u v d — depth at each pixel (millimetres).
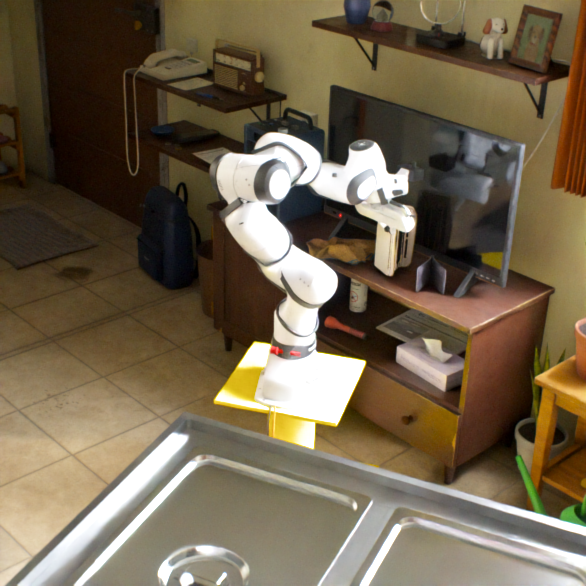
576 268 3044
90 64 4678
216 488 1682
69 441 3266
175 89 3767
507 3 2953
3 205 4983
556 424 3200
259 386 2809
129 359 3730
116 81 4562
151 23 4191
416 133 3000
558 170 2895
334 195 2794
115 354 3758
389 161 3112
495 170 2827
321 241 3249
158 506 1636
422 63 3248
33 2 4888
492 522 1614
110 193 4880
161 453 1746
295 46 3652
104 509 1608
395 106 3031
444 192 2987
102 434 3306
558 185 2920
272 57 3758
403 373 3150
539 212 3084
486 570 1529
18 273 4326
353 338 3335
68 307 4071
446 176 2963
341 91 3176
